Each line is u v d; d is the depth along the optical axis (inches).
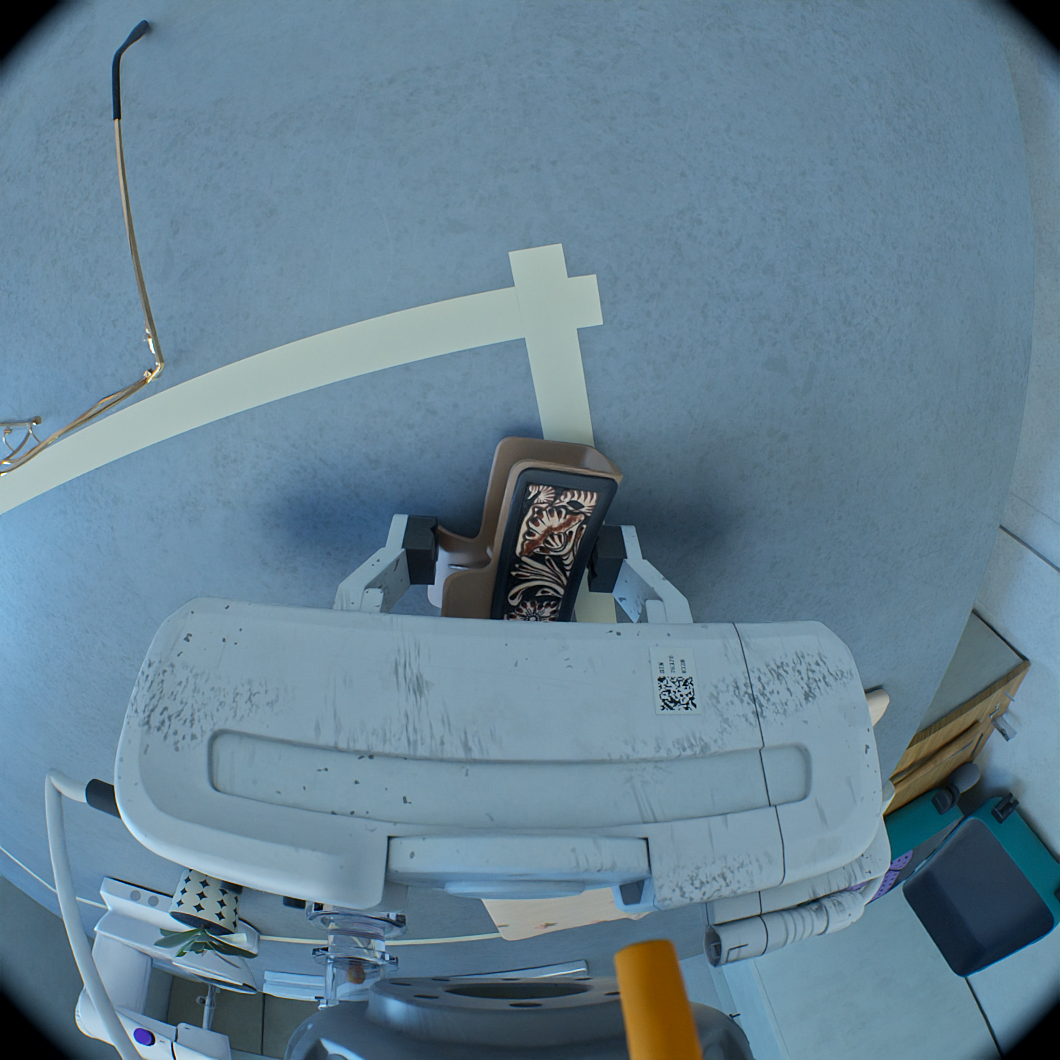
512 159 4.95
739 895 3.52
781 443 7.24
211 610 4.61
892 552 8.79
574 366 6.30
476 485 6.90
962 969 22.80
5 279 3.98
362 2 3.53
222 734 3.81
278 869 2.70
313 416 6.11
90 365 5.07
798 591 8.78
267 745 3.83
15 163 3.11
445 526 7.13
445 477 6.79
